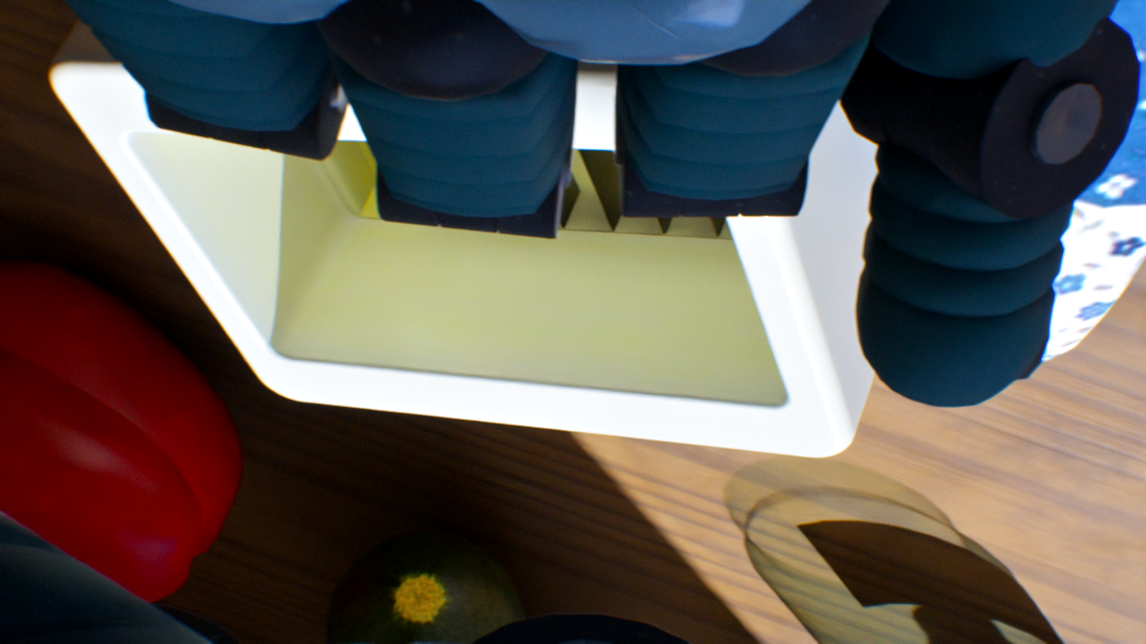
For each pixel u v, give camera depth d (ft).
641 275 0.890
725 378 0.834
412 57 0.304
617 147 0.433
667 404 0.842
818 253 0.752
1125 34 0.381
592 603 1.734
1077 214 0.999
